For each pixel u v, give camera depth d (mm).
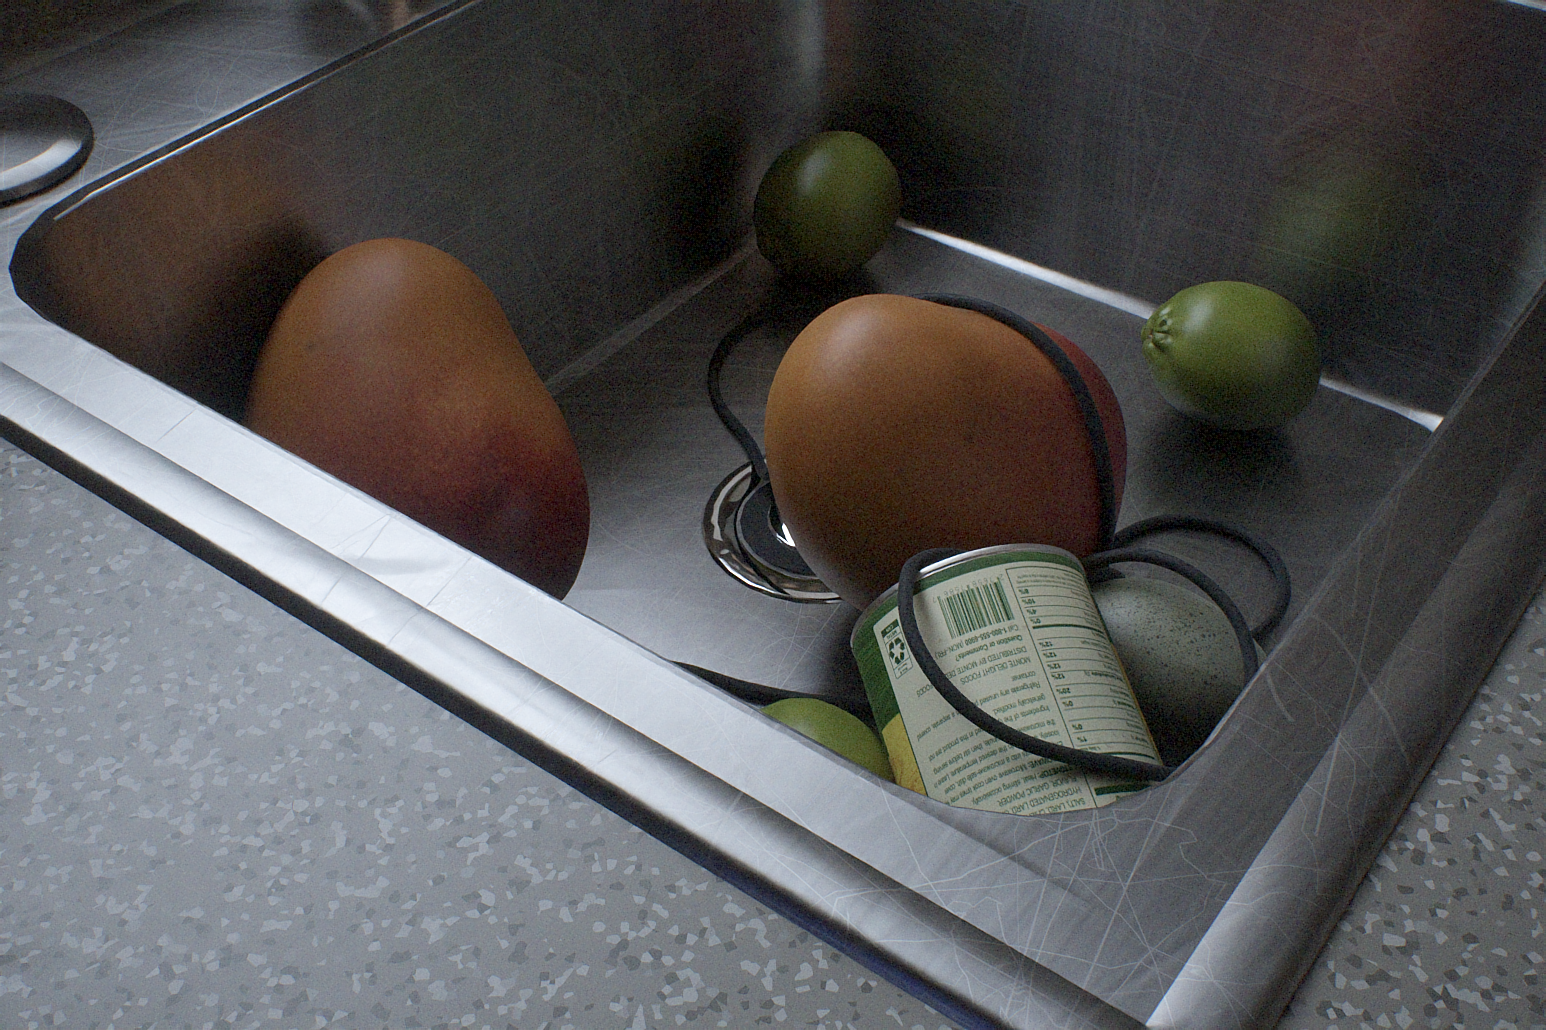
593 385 736
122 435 434
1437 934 321
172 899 330
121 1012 312
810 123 813
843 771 349
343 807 347
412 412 546
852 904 323
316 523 408
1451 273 680
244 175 571
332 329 555
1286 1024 307
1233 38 688
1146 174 741
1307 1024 307
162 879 334
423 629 379
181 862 337
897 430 529
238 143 565
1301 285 722
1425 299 692
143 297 555
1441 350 698
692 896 330
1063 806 465
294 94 577
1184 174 730
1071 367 562
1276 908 321
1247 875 329
